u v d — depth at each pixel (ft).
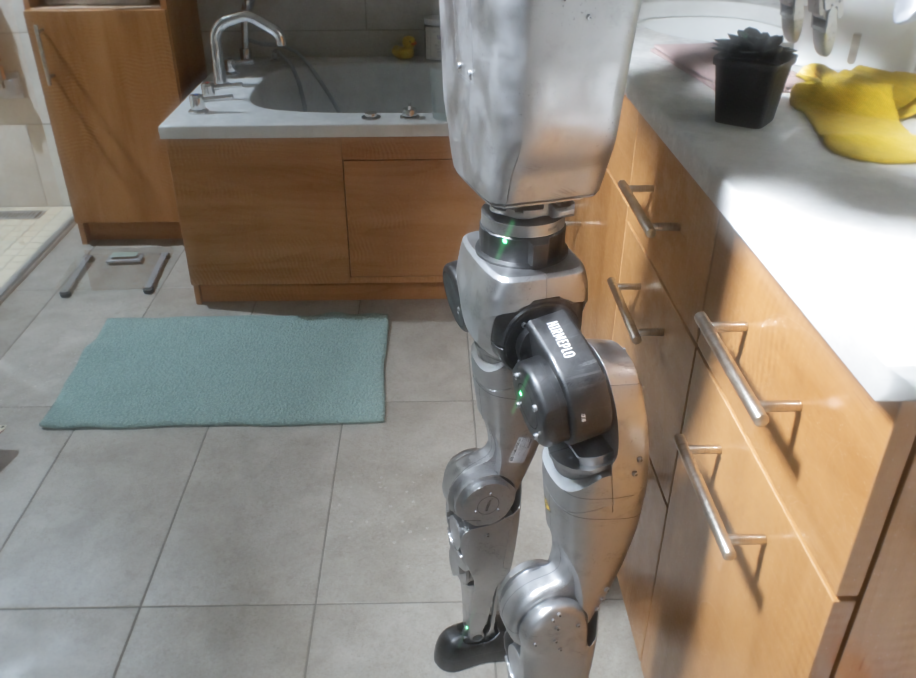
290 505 5.363
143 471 5.665
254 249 7.424
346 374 6.667
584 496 2.712
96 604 4.664
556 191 2.456
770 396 2.357
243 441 5.948
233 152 6.967
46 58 7.902
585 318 5.187
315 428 6.078
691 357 3.072
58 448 5.889
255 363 6.825
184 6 8.306
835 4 2.893
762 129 2.920
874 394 1.643
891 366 1.600
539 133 2.253
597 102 2.257
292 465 5.713
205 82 7.411
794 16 3.085
